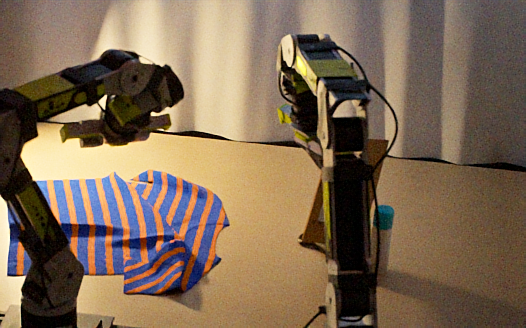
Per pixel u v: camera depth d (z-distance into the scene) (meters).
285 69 2.406
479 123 2.970
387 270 2.604
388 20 2.906
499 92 2.937
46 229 2.162
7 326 2.343
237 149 3.051
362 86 2.160
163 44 3.021
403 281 2.569
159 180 2.885
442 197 2.872
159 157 3.008
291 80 2.356
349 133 2.146
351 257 2.204
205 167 2.970
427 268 2.613
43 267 2.240
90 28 3.046
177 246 2.605
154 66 2.150
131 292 2.513
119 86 2.131
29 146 3.043
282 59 2.403
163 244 2.631
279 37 2.970
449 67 2.920
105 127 2.243
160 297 2.504
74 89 2.065
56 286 2.224
